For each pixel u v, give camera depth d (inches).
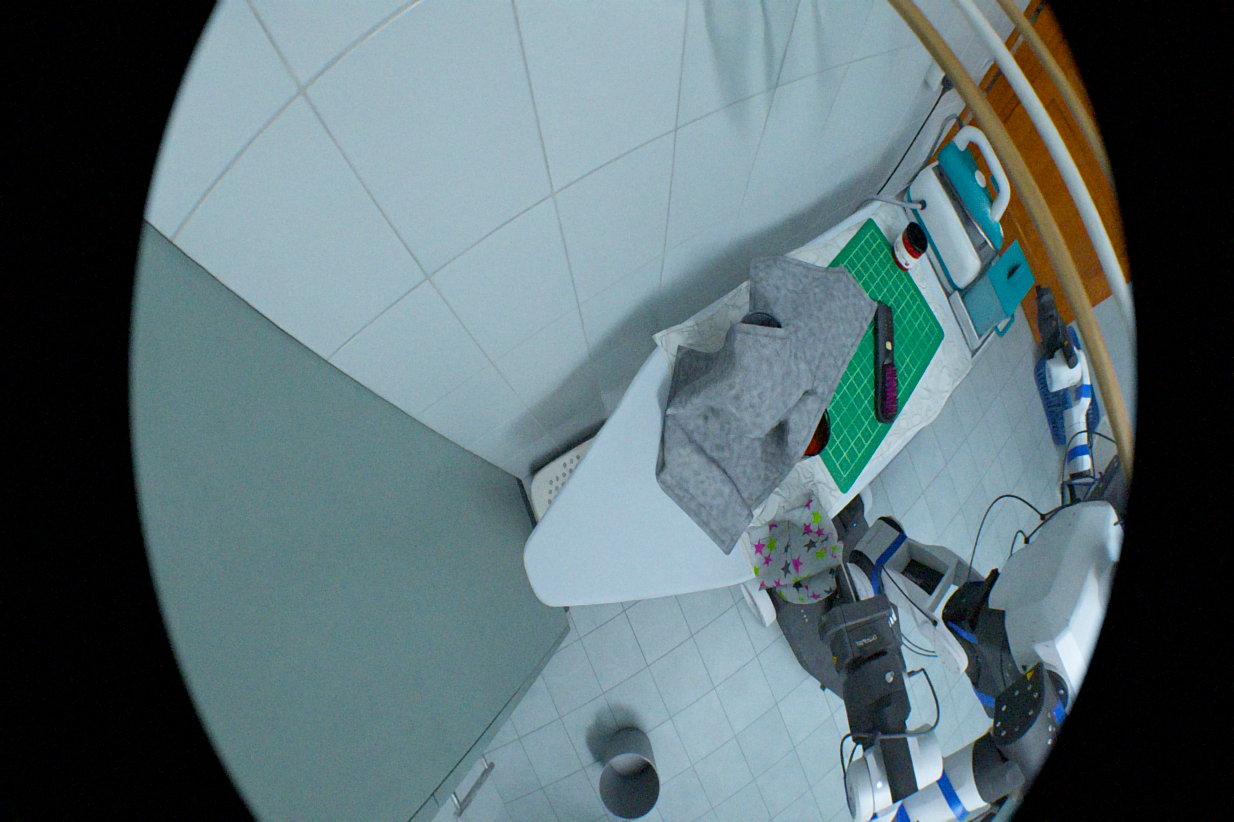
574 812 53.44
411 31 11.02
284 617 10.62
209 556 8.00
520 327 30.87
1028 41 6.32
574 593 28.73
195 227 9.38
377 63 11.05
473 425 39.43
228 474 10.03
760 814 52.83
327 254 15.38
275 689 8.75
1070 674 12.23
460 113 14.89
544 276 27.64
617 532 29.69
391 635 17.20
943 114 41.56
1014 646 16.56
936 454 65.65
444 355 27.63
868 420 31.15
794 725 56.35
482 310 26.44
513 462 56.22
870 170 44.18
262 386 13.49
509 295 26.97
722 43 19.08
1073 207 50.40
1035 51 6.24
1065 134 46.78
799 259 34.31
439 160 16.01
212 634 7.05
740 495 29.42
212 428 9.73
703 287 45.18
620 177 23.99
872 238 34.86
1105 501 14.78
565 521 29.85
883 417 30.18
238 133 8.81
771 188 35.17
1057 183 52.68
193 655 6.05
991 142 5.21
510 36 13.50
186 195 8.37
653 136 22.58
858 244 34.67
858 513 55.93
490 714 23.36
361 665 13.94
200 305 10.17
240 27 6.72
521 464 59.12
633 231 29.38
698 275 41.88
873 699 15.95
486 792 50.88
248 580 9.47
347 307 18.53
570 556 29.31
